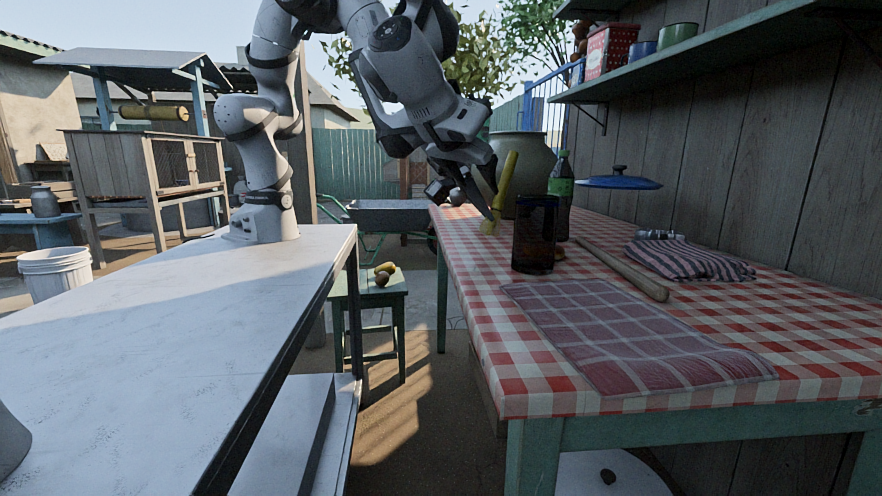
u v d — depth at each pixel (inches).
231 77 241.42
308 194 64.55
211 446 11.74
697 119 38.61
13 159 219.68
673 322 19.04
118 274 28.00
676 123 41.62
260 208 38.01
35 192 109.76
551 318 19.54
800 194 28.46
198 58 170.46
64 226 118.22
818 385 14.98
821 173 27.04
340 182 296.35
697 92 38.57
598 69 45.92
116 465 10.98
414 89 20.35
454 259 31.19
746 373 14.31
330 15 31.69
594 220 51.61
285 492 30.53
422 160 232.83
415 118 22.35
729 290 24.72
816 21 22.62
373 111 31.96
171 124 268.41
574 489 30.39
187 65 171.85
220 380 15.15
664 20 43.40
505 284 24.67
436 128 22.44
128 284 25.93
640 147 48.19
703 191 37.91
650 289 22.69
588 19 52.68
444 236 40.03
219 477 11.79
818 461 27.43
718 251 35.17
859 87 24.71
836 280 26.16
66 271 84.61
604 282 25.12
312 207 65.70
